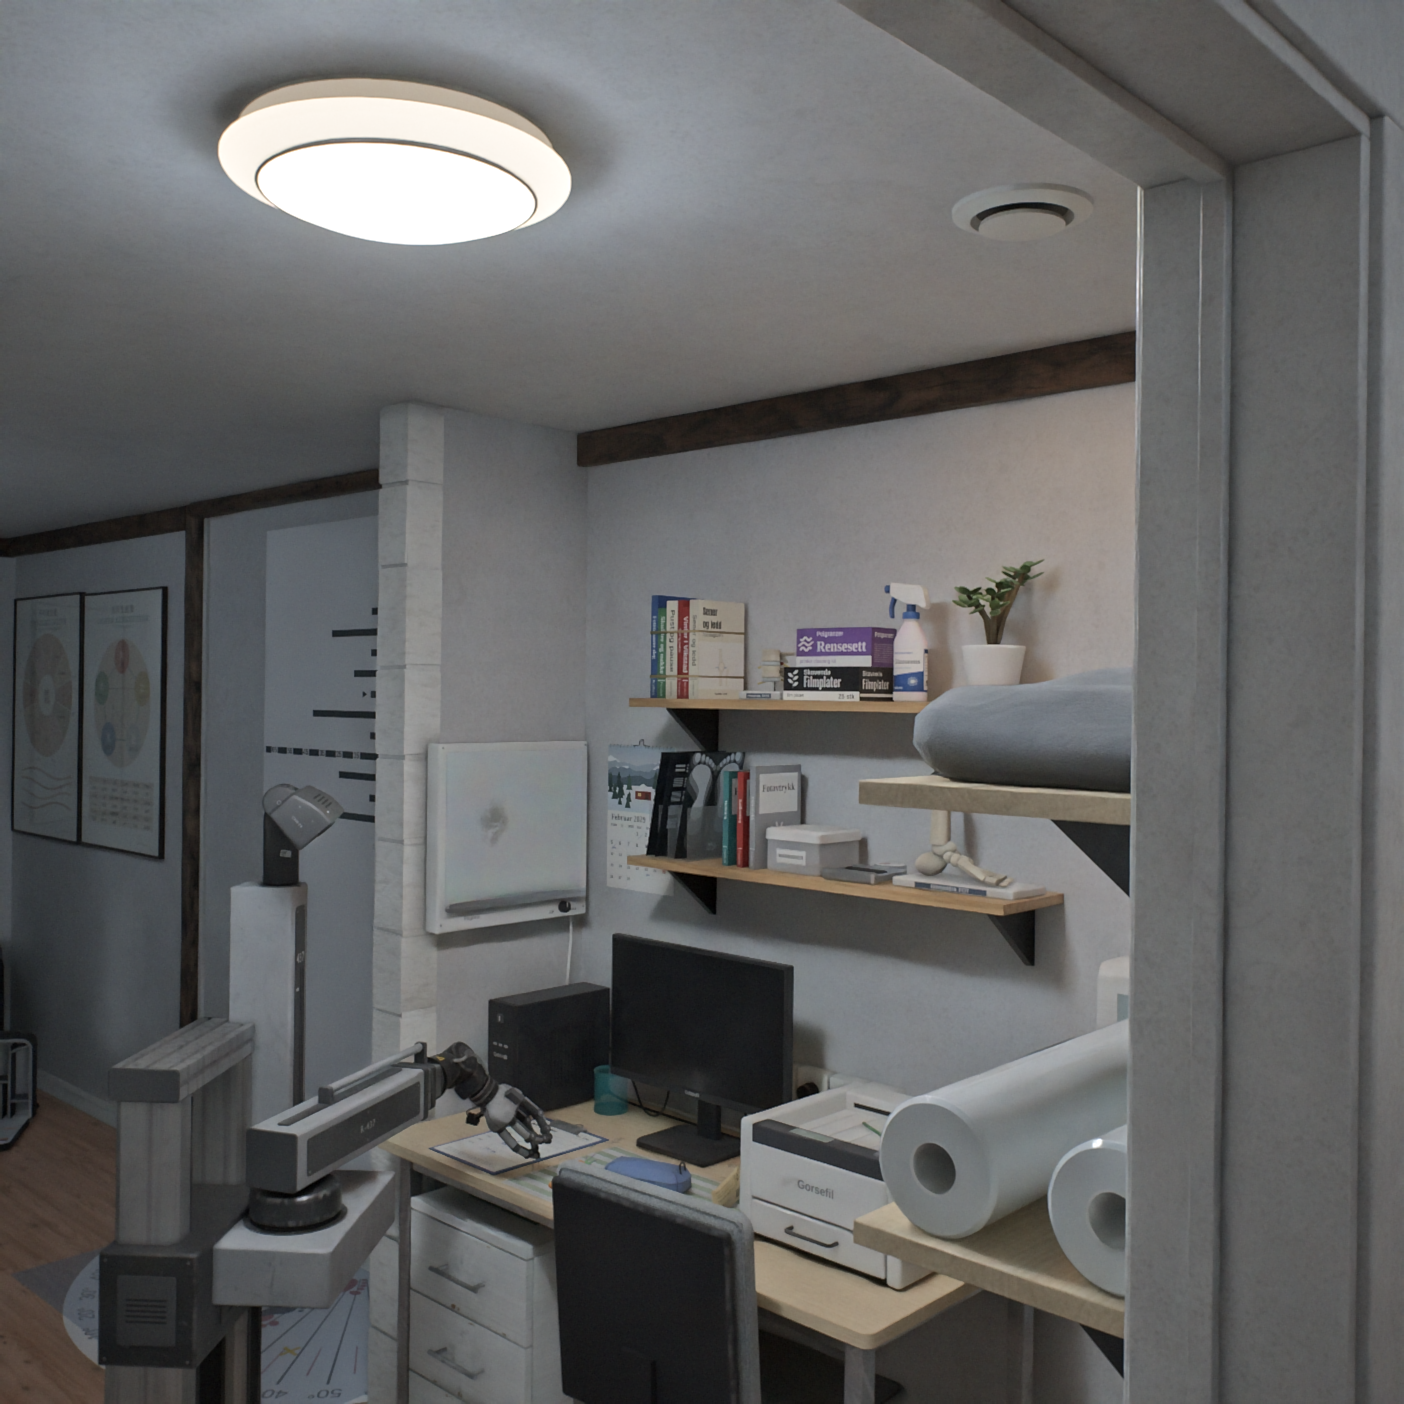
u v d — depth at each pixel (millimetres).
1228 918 799
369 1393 3228
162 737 5176
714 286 2258
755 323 2479
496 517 3351
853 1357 2196
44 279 2266
